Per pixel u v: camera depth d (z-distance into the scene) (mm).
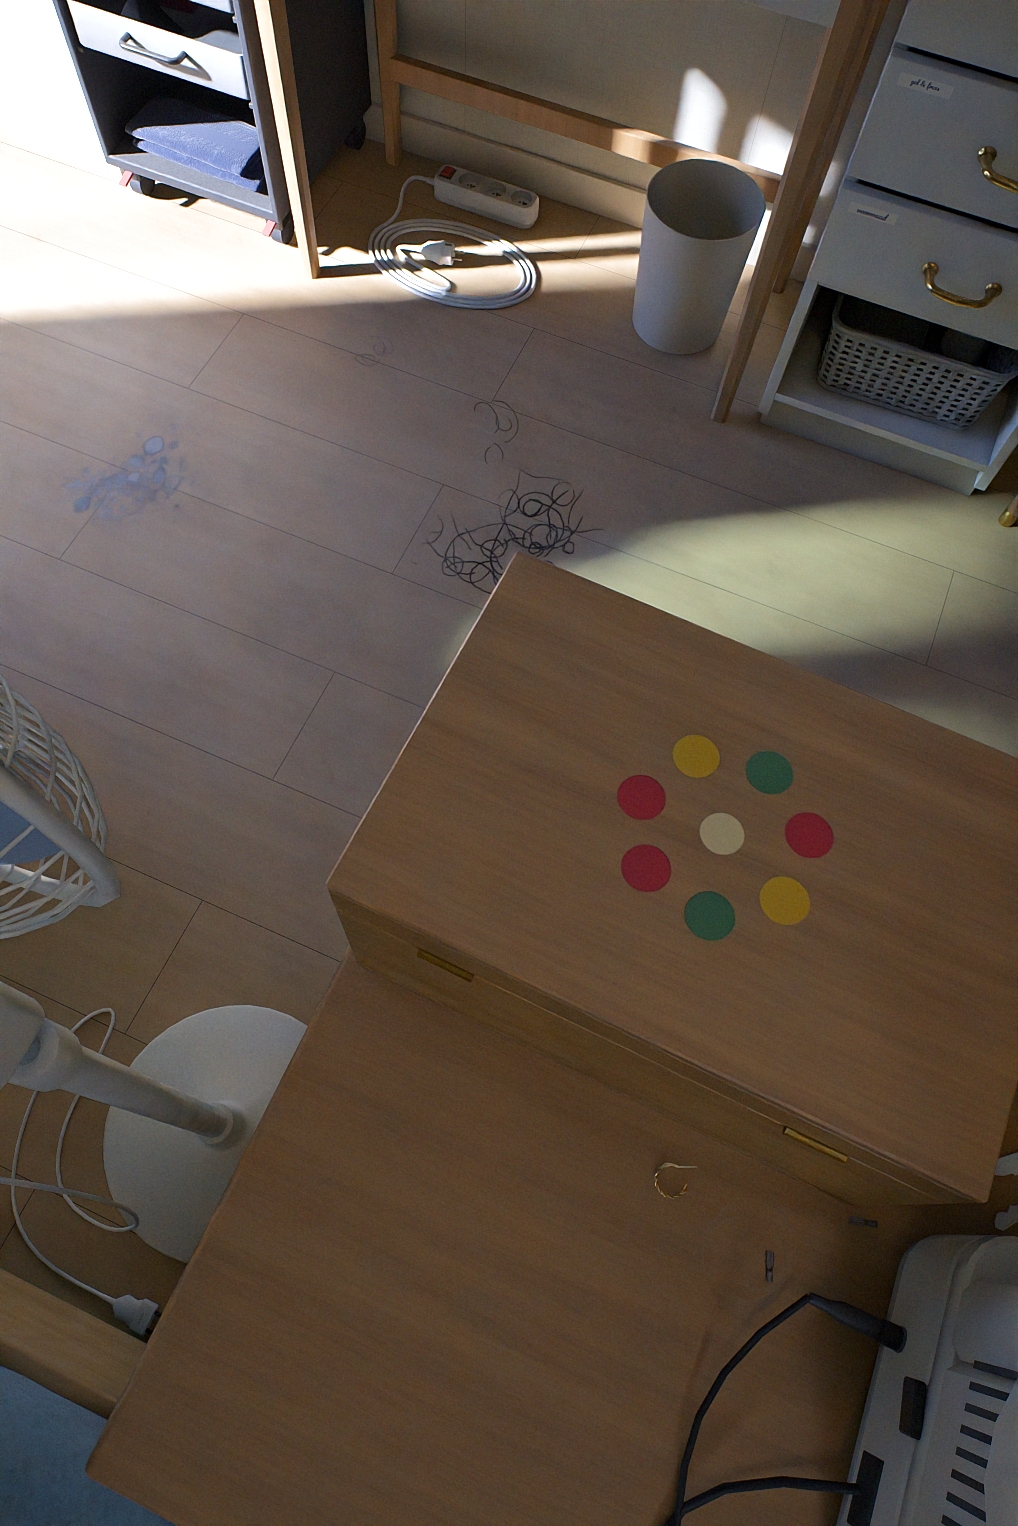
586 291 1835
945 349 1654
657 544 1614
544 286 1836
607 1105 554
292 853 1381
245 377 1721
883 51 1509
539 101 1736
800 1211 536
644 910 443
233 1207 526
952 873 456
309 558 1577
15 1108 1236
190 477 1632
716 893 447
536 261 1861
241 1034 1257
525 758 471
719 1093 449
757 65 1595
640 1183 539
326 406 1702
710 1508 482
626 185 1851
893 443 1649
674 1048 420
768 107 1641
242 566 1566
